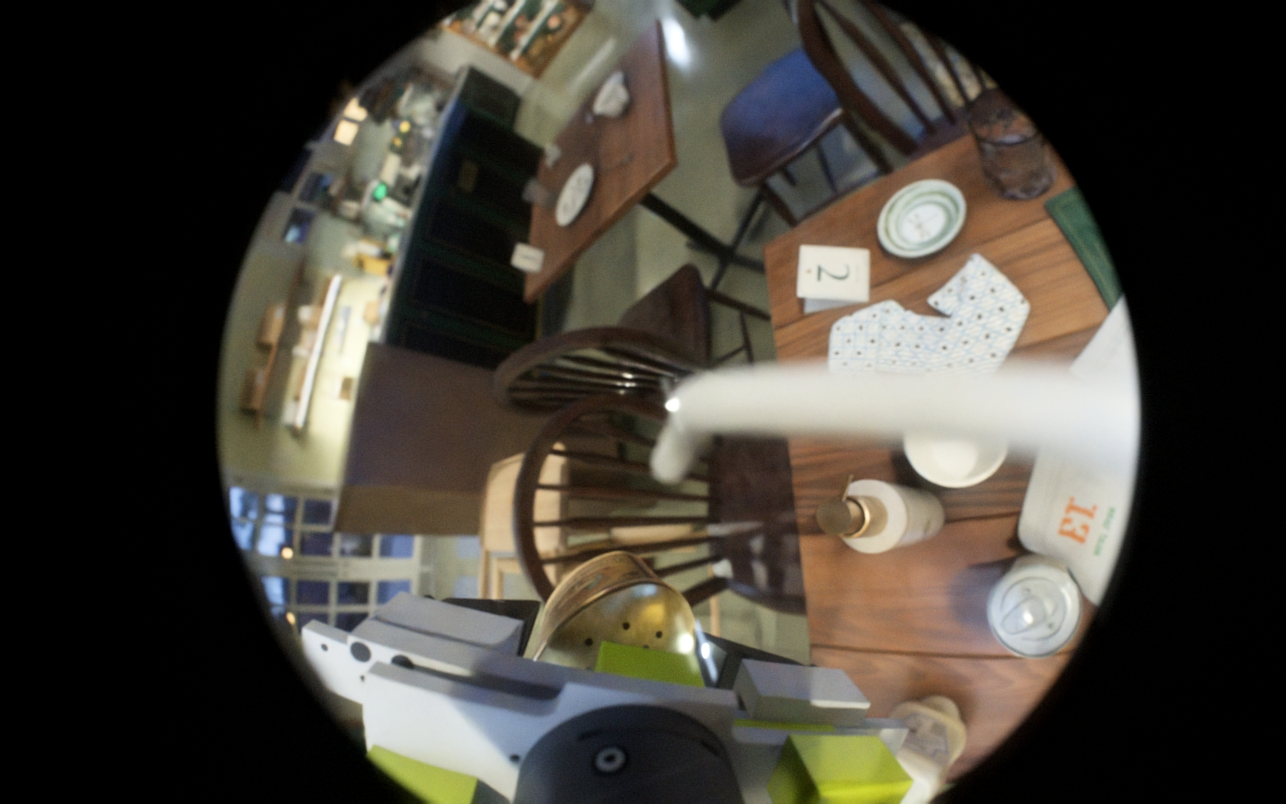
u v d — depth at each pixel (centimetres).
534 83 511.0
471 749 8.7
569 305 274.4
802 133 97.2
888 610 39.7
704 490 158.4
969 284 37.3
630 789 6.7
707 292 127.2
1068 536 29.7
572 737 8.3
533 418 155.6
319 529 333.6
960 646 34.2
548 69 475.8
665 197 215.6
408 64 459.9
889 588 40.1
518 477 69.6
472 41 426.8
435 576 393.9
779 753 9.8
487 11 410.4
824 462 48.0
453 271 240.7
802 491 49.3
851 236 50.5
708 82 208.6
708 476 95.2
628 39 306.6
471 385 144.2
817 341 51.6
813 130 95.0
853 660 41.0
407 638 10.0
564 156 132.1
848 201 51.5
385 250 395.9
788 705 12.1
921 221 43.3
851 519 24.6
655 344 87.0
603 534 194.4
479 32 422.6
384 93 424.0
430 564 397.2
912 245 43.6
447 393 135.5
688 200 200.3
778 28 175.7
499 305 259.0
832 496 46.5
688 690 9.8
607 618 17.0
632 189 93.1
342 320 377.7
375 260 382.6
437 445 123.0
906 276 44.6
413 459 115.3
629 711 8.9
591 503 156.4
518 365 81.1
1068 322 32.3
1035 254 35.0
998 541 34.0
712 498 94.1
